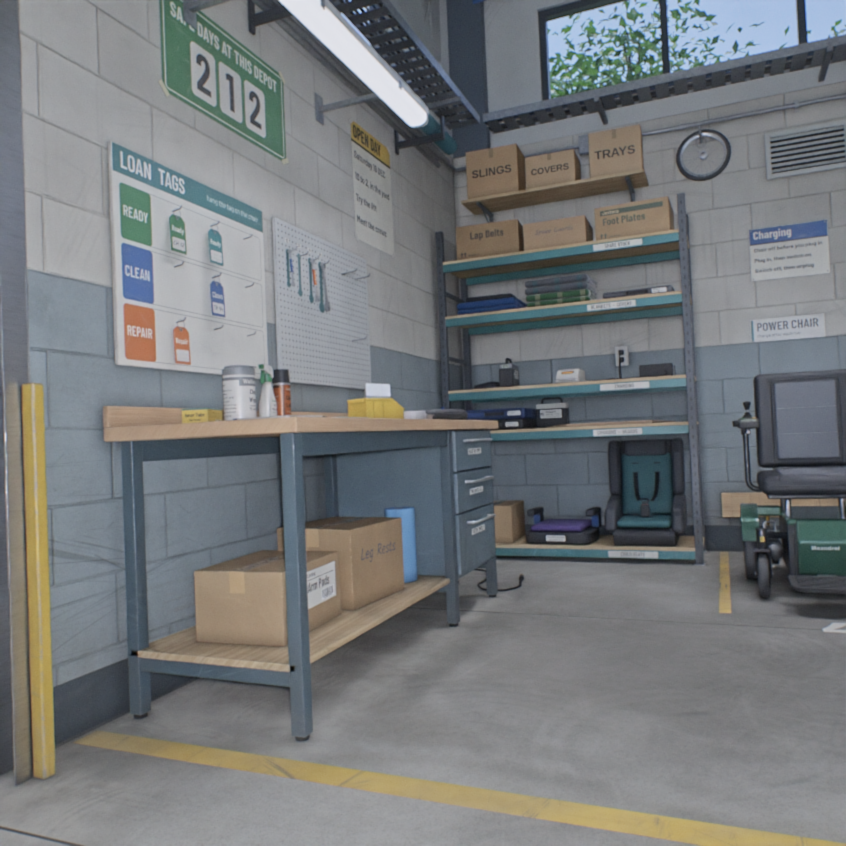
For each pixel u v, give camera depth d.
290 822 1.398
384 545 2.512
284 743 1.768
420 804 1.445
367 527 2.420
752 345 4.137
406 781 1.544
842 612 2.747
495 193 4.429
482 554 3.067
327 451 1.942
